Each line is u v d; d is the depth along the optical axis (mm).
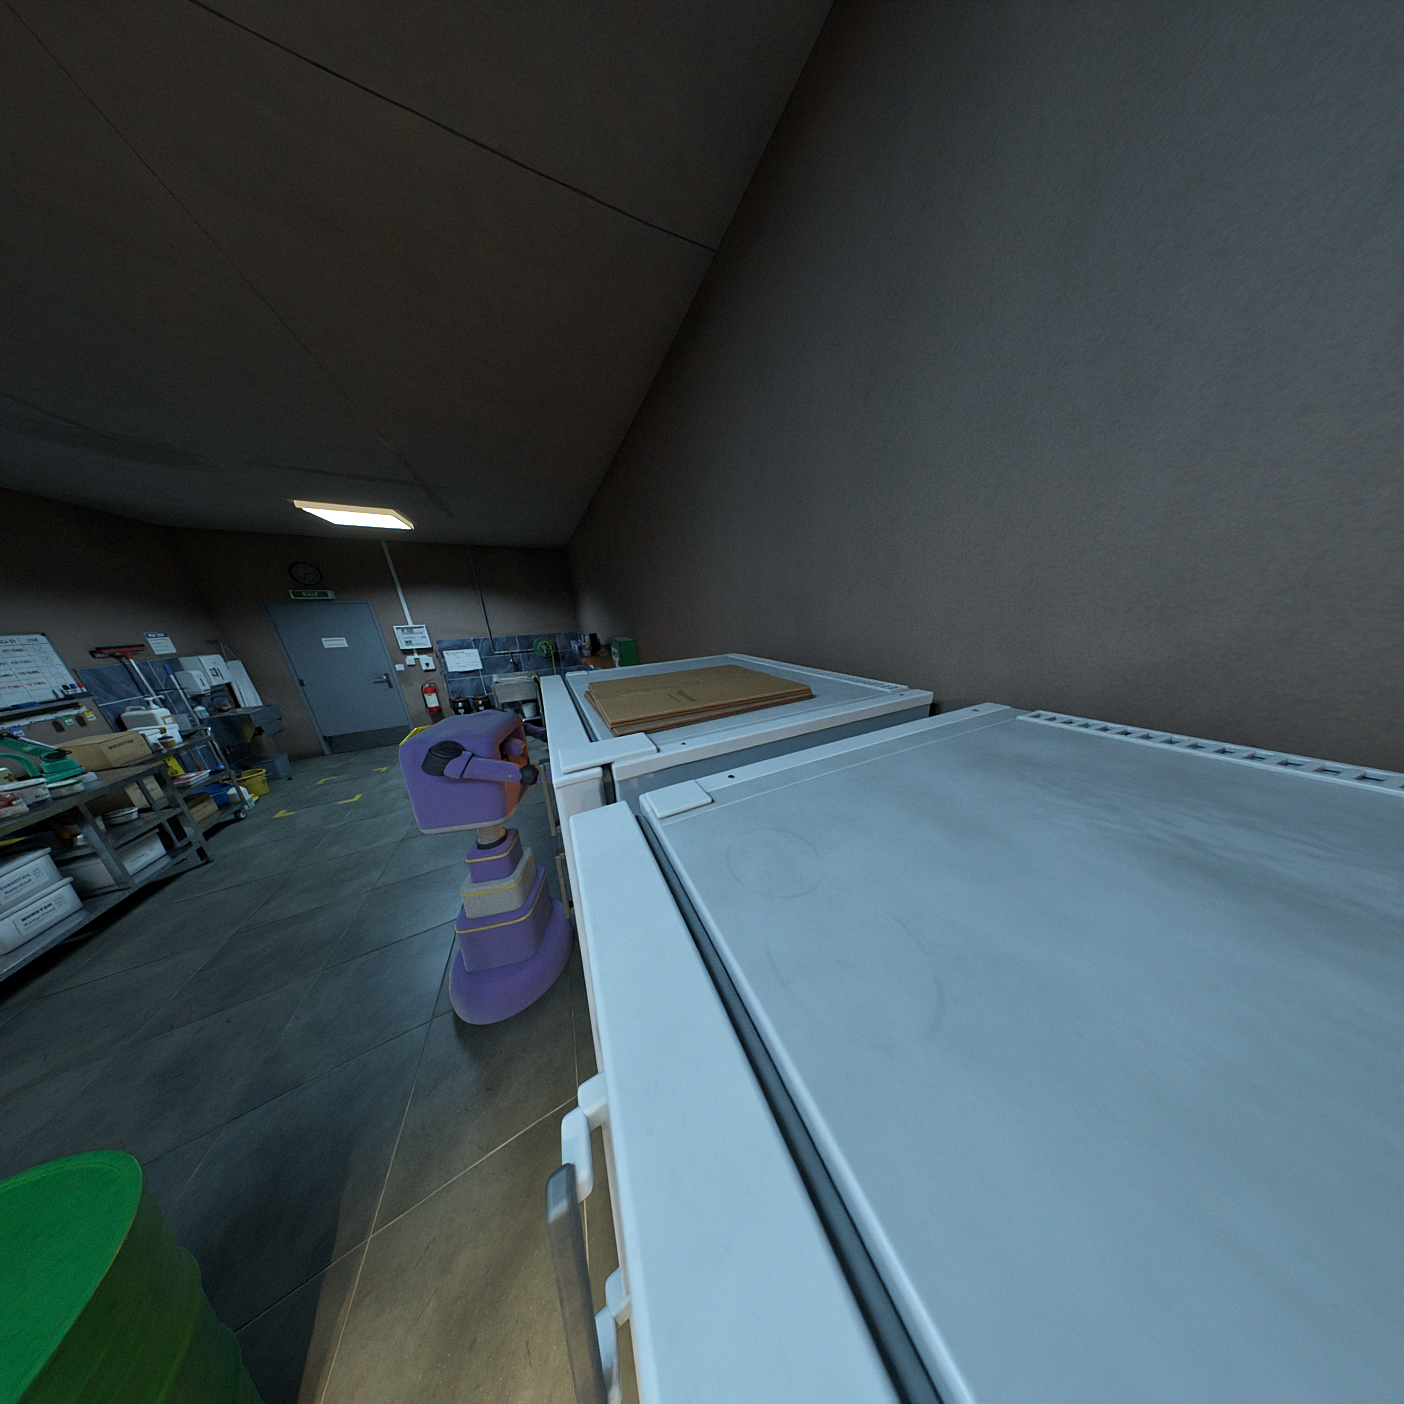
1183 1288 112
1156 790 328
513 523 4017
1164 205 427
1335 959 194
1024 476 533
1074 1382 101
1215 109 403
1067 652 518
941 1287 110
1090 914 213
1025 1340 104
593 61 755
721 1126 135
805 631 966
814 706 602
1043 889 229
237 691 4473
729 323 1077
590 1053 1594
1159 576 446
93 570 3524
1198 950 195
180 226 1058
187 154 912
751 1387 99
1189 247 415
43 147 928
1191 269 415
